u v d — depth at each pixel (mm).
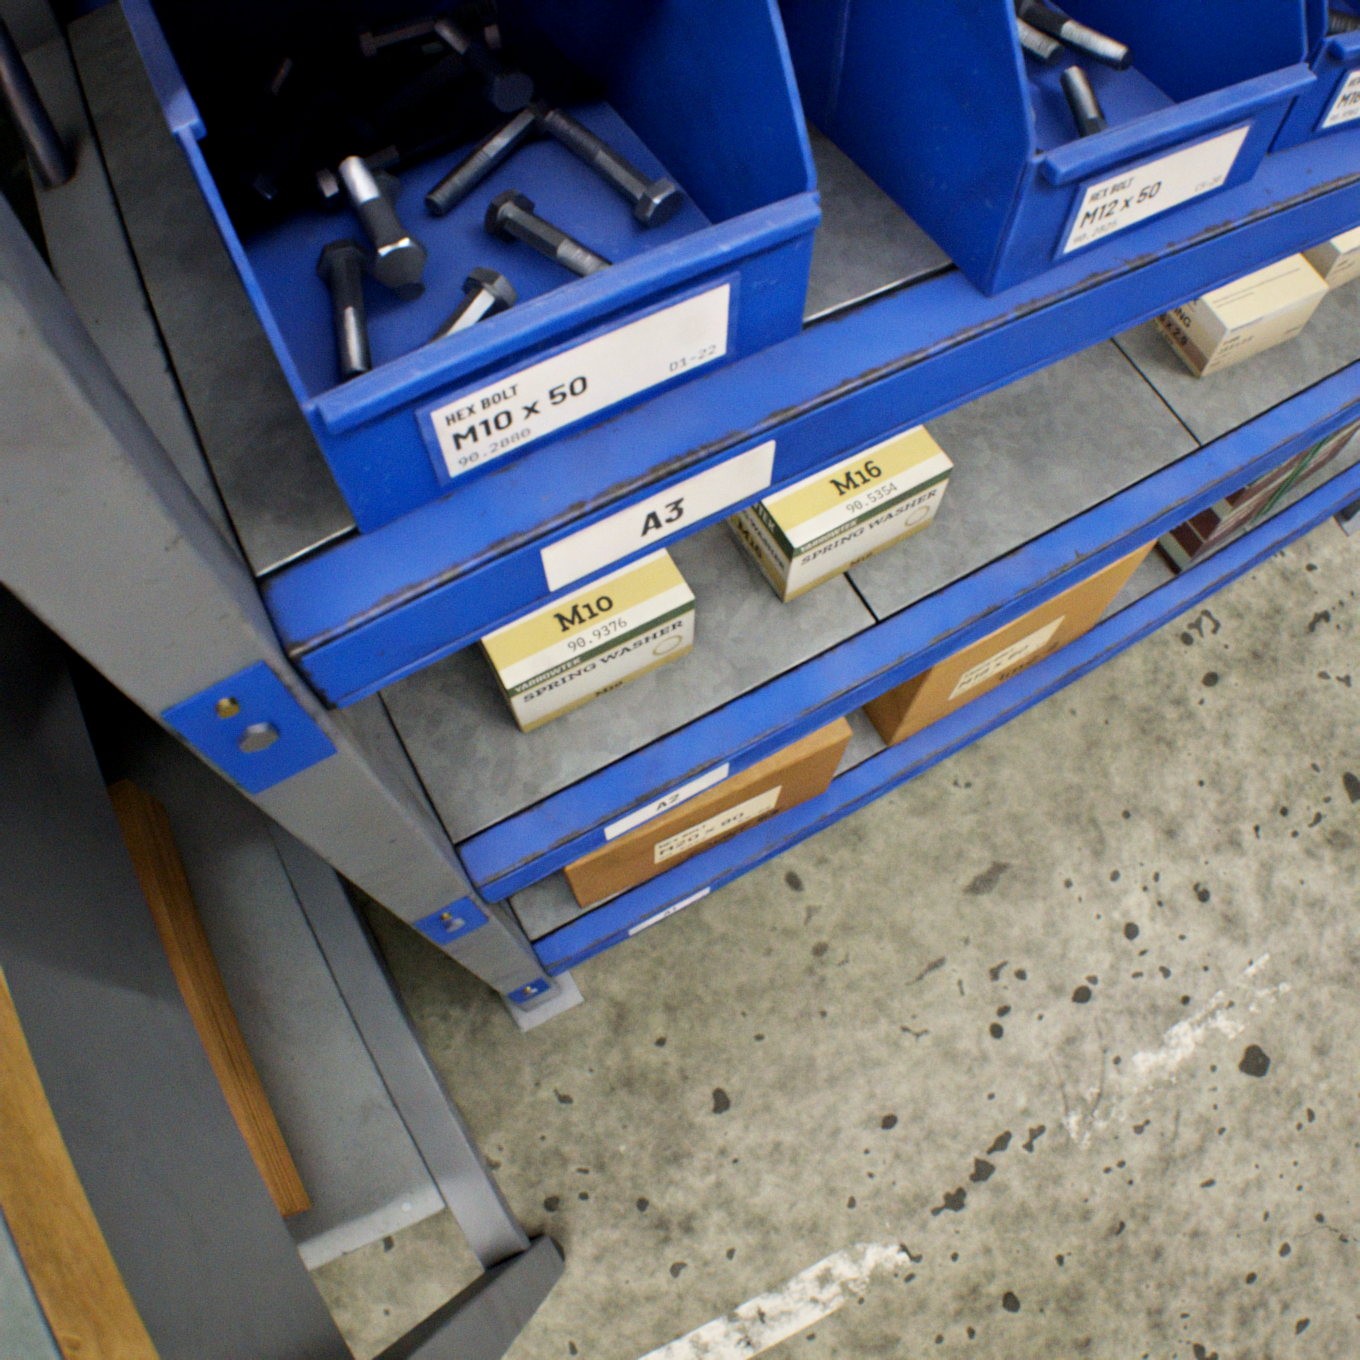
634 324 295
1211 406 724
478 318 321
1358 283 780
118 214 377
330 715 348
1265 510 1085
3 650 507
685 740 632
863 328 347
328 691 331
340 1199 816
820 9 338
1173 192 351
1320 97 365
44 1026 365
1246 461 708
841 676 647
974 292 354
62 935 424
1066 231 336
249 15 372
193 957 840
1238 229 375
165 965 530
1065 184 313
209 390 339
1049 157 294
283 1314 420
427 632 333
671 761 627
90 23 430
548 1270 839
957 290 354
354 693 340
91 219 376
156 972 512
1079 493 694
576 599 587
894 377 343
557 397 306
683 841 885
